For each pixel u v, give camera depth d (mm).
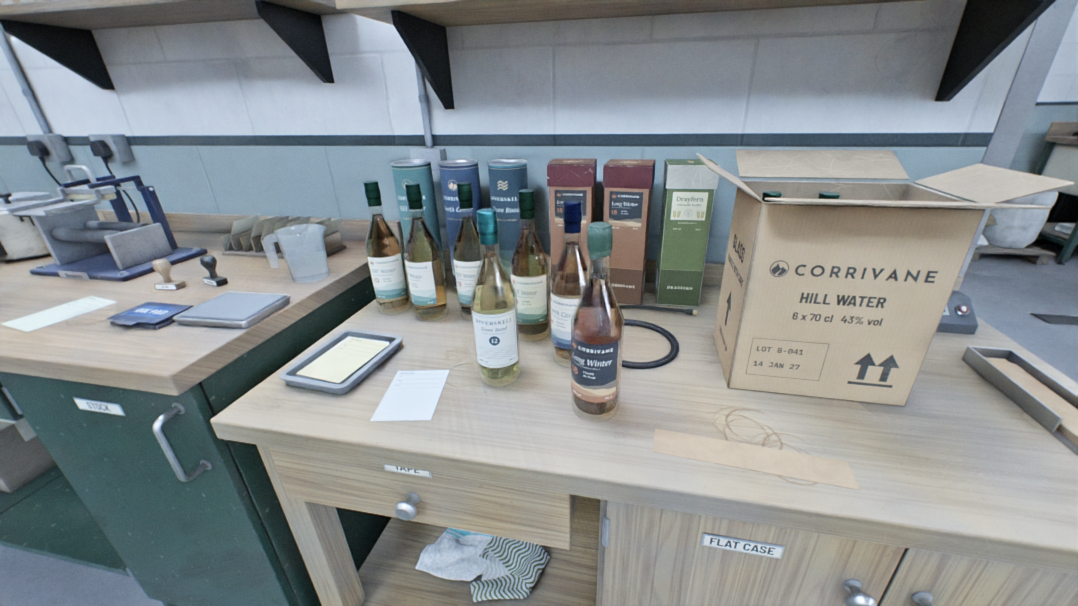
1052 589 516
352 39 1081
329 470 706
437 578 1051
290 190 1301
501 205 1010
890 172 715
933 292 594
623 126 1038
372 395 723
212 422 674
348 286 1039
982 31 777
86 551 1131
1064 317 2545
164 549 945
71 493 1303
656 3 814
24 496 1296
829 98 931
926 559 535
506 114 1081
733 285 729
